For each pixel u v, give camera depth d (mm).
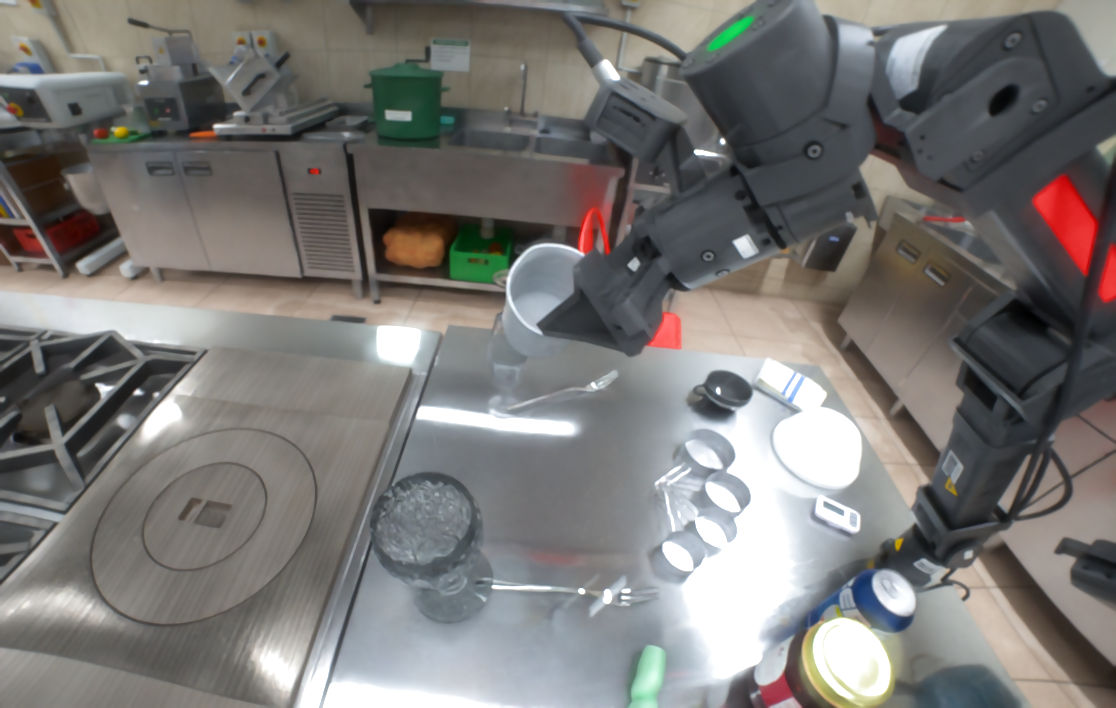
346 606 426
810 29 145
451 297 2542
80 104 1893
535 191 1975
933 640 421
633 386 730
